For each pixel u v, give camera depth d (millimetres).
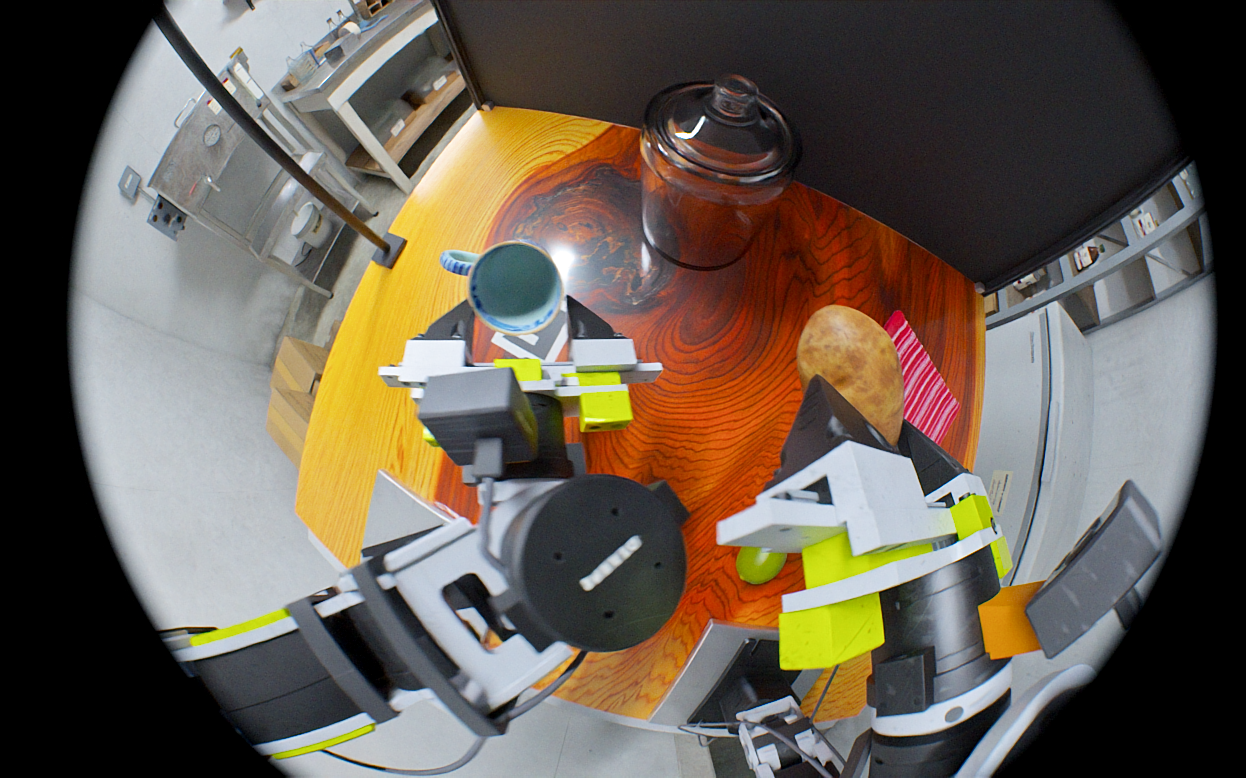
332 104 782
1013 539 378
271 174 903
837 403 110
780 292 454
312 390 824
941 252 466
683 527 364
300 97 711
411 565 82
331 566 492
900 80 254
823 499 73
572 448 190
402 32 886
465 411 109
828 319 147
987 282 443
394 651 66
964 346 432
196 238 514
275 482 584
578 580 76
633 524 96
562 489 92
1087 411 361
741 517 68
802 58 302
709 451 393
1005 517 452
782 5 244
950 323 445
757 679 253
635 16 324
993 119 202
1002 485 524
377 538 321
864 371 132
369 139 1086
